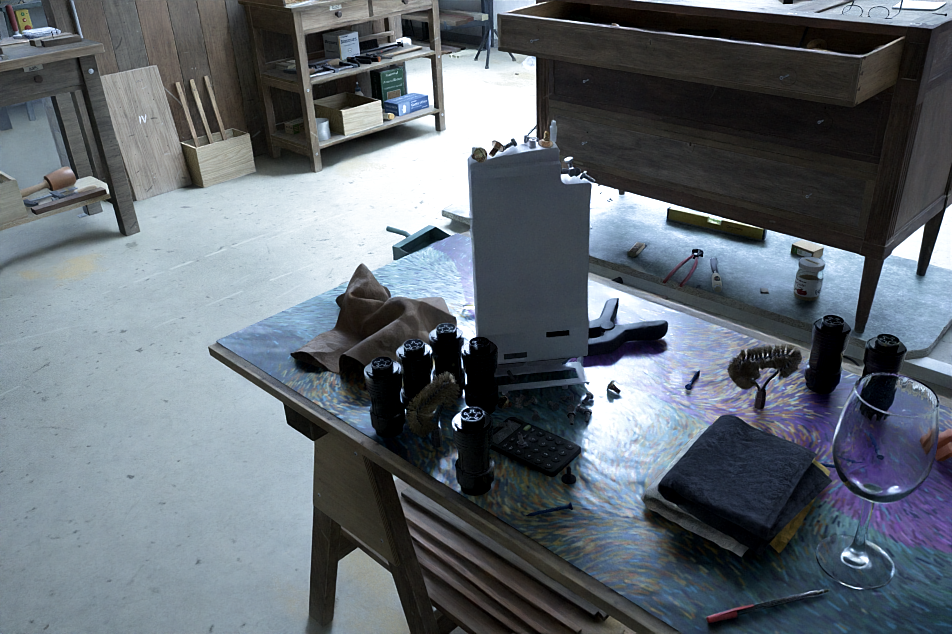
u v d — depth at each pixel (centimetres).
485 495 104.5
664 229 328.8
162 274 328.5
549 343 121.2
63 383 262.2
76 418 245.3
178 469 222.7
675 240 319.3
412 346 116.0
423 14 661.6
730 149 260.0
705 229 327.1
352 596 182.1
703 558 93.9
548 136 106.8
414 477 108.3
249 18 414.5
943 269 289.2
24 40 340.0
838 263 296.6
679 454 107.0
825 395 120.0
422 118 503.9
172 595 184.5
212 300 307.3
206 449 229.8
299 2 397.2
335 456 137.6
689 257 302.2
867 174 233.2
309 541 197.3
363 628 174.5
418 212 373.5
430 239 346.8
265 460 224.5
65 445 234.1
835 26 224.3
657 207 348.7
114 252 349.1
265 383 129.3
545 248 114.6
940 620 85.2
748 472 99.0
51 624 178.9
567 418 117.8
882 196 232.8
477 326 119.1
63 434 238.6
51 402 253.2
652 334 133.6
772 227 260.0
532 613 142.4
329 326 143.6
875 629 84.6
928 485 102.7
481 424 100.0
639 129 280.9
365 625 175.1
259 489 214.3
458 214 351.2
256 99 441.8
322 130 427.1
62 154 426.5
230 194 403.7
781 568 92.1
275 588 185.0
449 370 120.1
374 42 466.1
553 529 98.9
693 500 95.5
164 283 321.4
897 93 219.7
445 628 147.4
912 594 88.3
